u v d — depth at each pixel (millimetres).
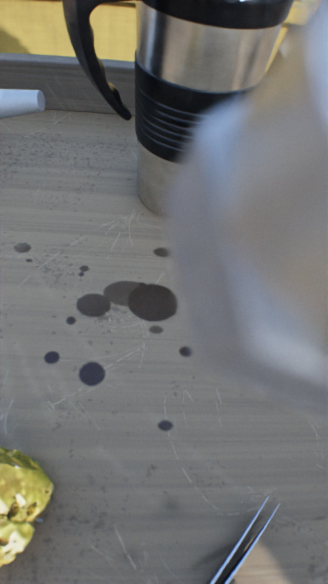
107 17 1048
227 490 210
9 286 270
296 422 236
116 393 235
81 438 218
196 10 189
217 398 240
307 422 237
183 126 247
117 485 206
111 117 398
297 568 190
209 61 211
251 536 198
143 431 224
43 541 187
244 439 227
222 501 207
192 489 209
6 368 236
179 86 226
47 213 312
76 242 298
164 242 308
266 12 192
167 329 264
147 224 317
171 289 283
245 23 194
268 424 234
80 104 391
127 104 393
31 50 1114
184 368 249
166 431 225
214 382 246
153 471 212
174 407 234
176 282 287
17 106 266
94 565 183
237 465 218
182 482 210
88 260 290
